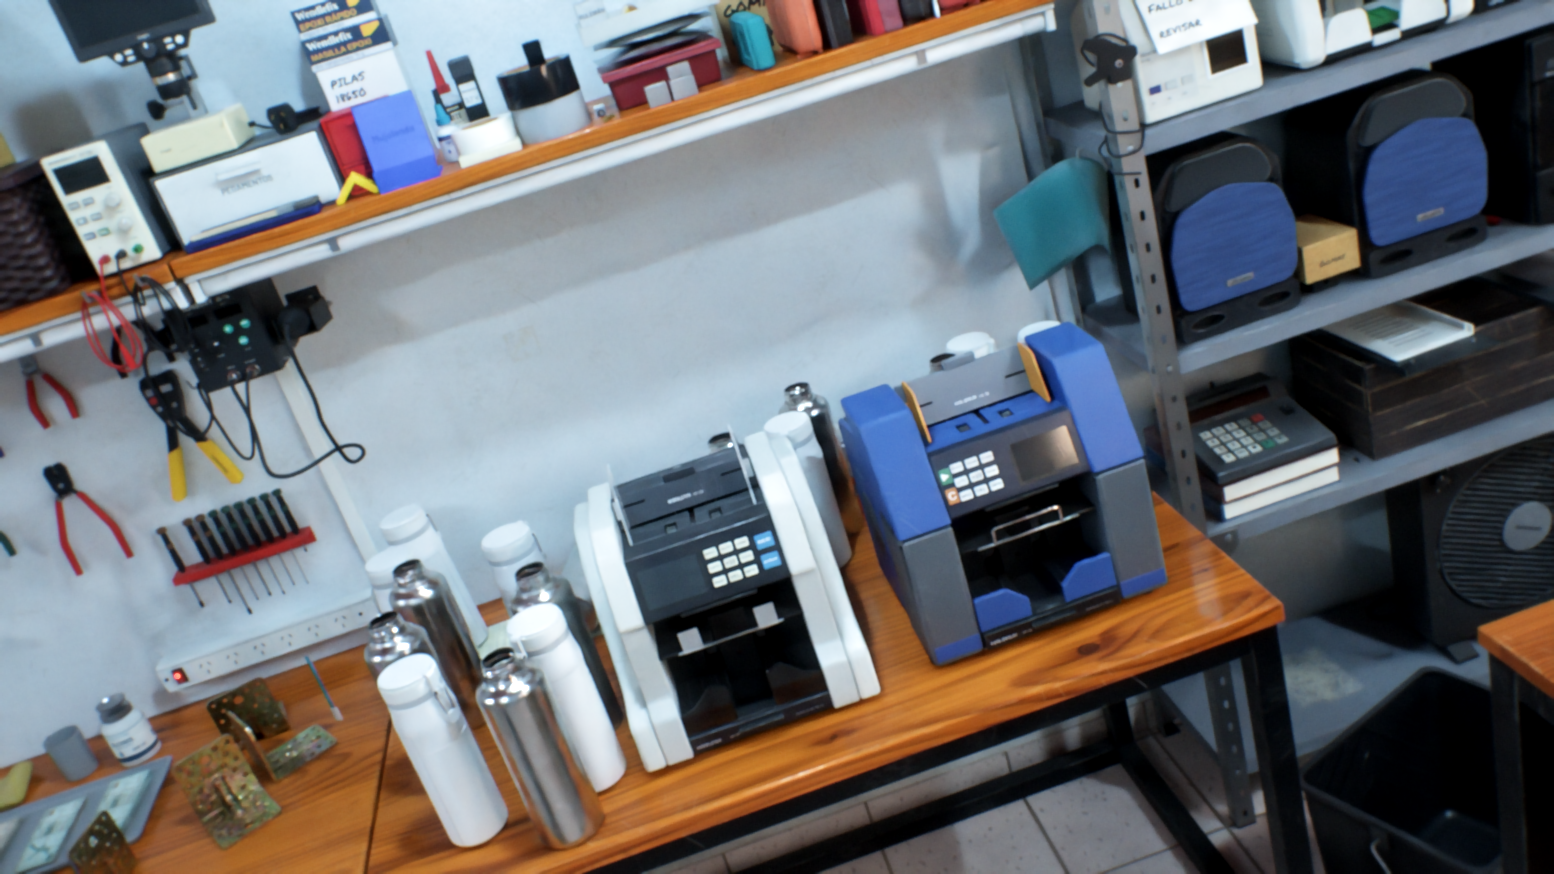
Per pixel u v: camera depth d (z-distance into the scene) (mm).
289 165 1708
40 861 1867
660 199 2041
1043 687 1606
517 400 2115
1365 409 2120
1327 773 2030
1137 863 2322
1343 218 2018
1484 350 2113
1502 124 2015
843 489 2058
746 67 1831
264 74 1887
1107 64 1766
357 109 1691
